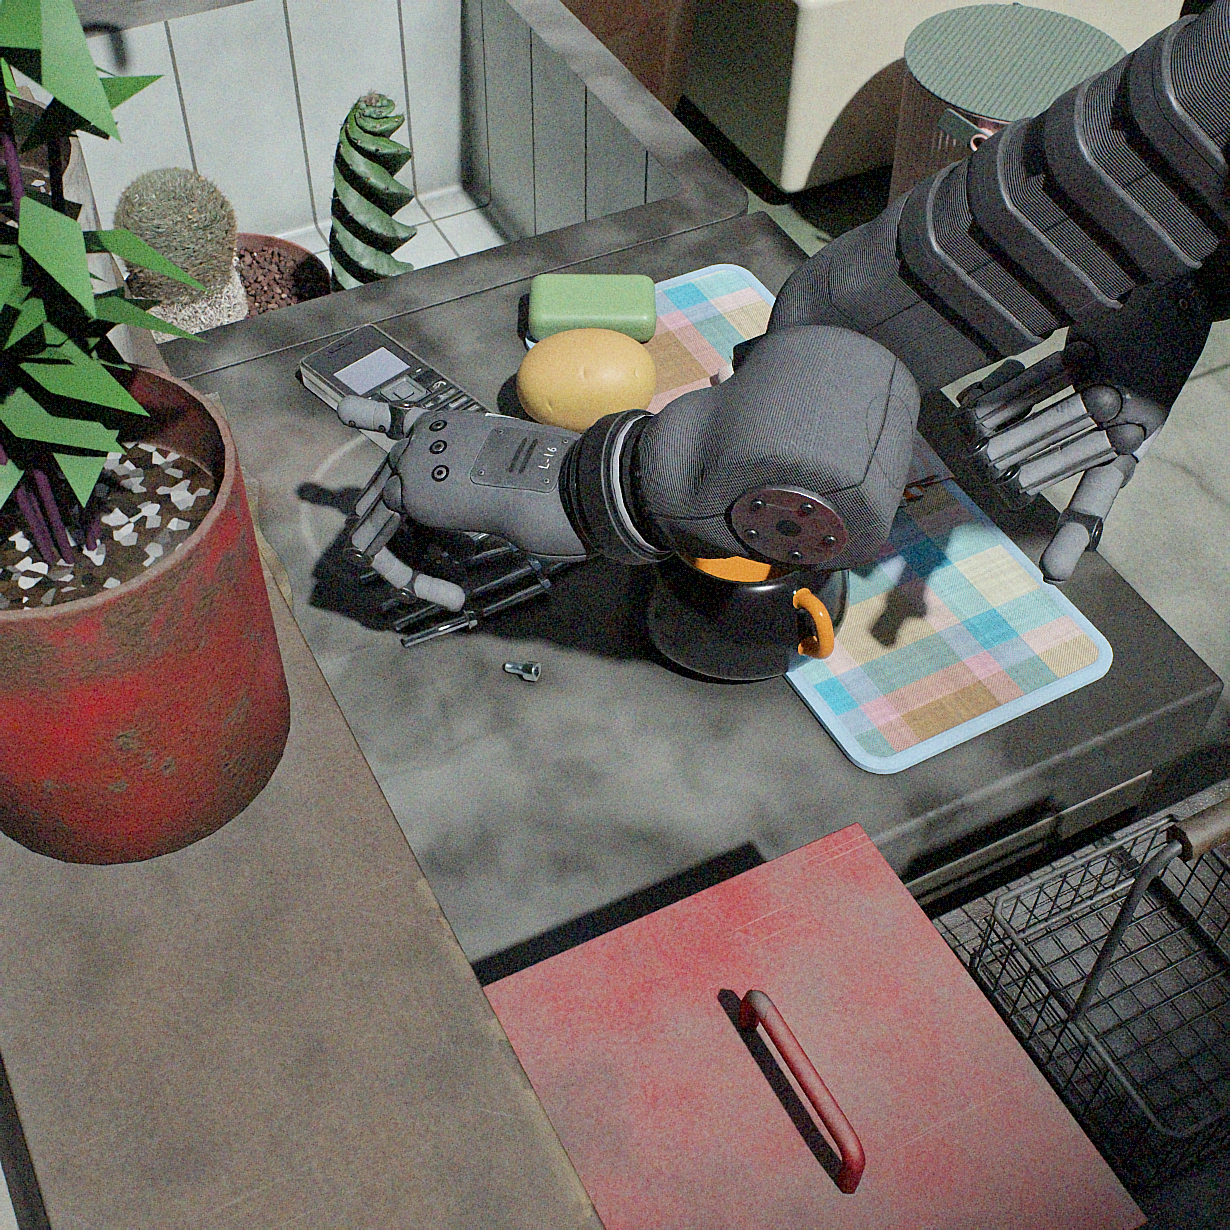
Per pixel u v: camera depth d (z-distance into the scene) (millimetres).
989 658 847
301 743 524
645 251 1090
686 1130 581
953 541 904
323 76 1393
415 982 467
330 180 1469
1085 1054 757
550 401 926
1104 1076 701
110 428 418
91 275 411
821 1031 608
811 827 781
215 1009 460
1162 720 837
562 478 691
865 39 2325
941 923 804
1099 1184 569
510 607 873
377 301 1050
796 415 603
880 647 851
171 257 1200
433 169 1513
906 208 607
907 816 786
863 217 2498
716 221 1116
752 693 836
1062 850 896
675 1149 576
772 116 2415
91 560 457
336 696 831
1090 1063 754
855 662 844
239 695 474
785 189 2466
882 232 613
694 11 2221
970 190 575
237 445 956
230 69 1348
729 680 841
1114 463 730
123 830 478
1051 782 824
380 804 508
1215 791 859
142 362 650
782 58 2333
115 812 471
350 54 1391
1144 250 561
